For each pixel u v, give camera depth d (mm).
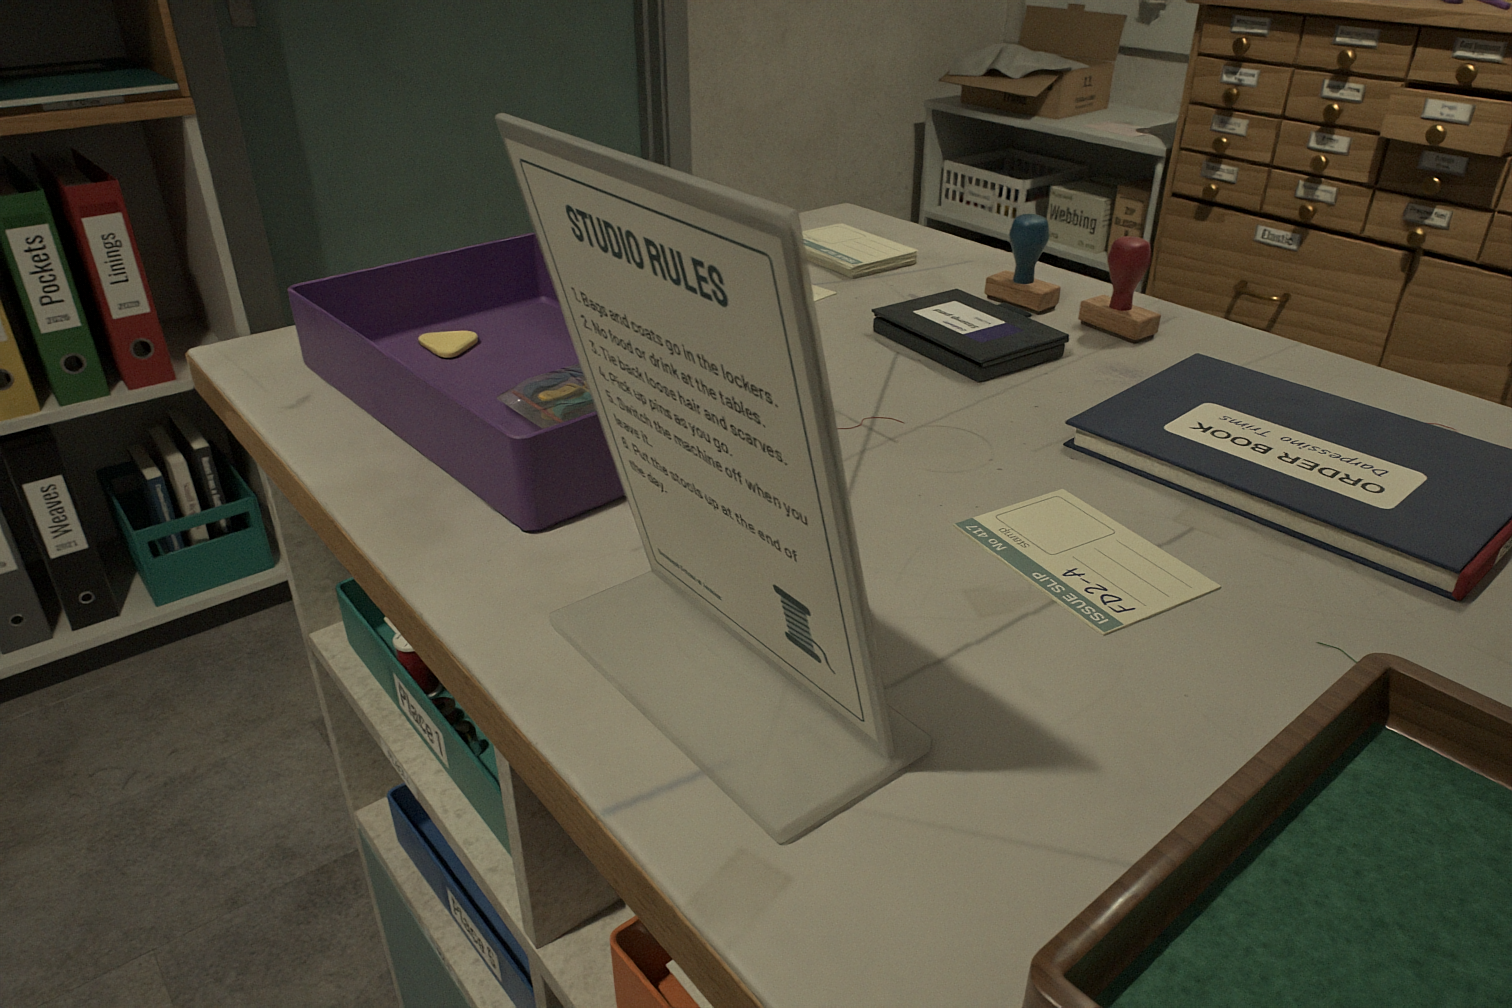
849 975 328
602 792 393
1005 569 518
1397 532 517
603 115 2462
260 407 671
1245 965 323
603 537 542
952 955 334
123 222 1604
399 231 2274
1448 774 391
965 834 376
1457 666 455
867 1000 321
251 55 1975
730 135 2603
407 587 504
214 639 1936
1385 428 613
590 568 518
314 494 582
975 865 364
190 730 1732
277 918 1423
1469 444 596
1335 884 349
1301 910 340
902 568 518
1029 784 396
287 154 2079
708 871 362
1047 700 436
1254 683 446
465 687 463
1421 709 402
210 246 1708
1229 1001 313
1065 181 3017
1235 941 330
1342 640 471
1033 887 356
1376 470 570
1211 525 553
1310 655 462
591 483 554
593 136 2467
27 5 1674
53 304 1590
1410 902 343
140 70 1642
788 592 386
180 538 1913
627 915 621
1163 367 728
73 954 1375
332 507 567
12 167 1668
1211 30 2165
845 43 2709
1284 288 2213
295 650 1909
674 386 369
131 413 1998
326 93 2079
